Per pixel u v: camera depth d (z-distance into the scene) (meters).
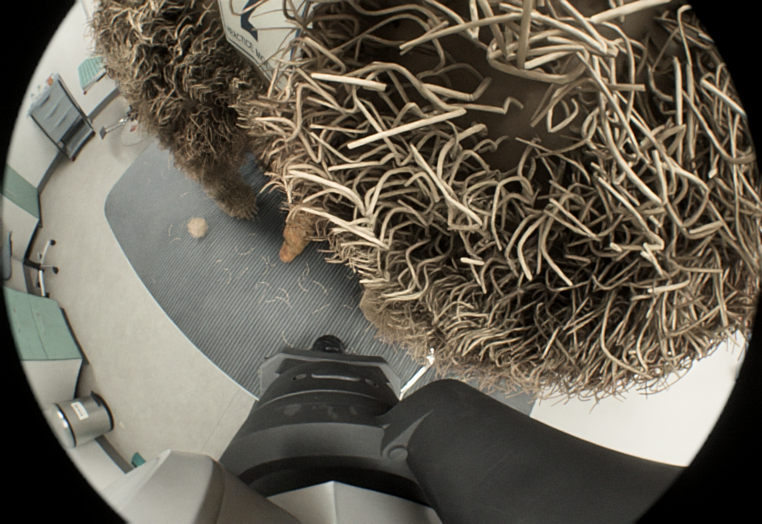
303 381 0.080
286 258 0.335
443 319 0.071
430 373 0.356
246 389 0.265
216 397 0.774
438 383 0.062
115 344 0.604
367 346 0.346
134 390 0.561
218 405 0.760
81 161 0.726
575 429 0.457
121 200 0.272
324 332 0.336
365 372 0.105
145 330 0.737
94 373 0.428
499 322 0.058
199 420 0.679
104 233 0.760
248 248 0.343
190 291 0.287
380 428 0.050
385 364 0.166
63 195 0.577
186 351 0.804
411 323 0.105
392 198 0.075
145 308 0.778
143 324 0.743
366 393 0.076
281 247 0.361
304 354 0.161
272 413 0.053
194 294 0.288
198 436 0.632
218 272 0.314
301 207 0.060
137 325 0.722
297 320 0.330
